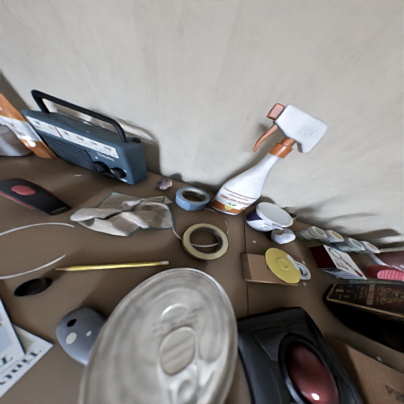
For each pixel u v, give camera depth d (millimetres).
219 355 65
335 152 242
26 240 152
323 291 229
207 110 228
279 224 254
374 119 192
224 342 69
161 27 162
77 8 163
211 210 320
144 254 183
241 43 159
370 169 255
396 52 142
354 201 333
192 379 56
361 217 378
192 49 172
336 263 253
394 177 259
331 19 134
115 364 54
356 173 268
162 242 207
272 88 187
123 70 206
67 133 207
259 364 120
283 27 144
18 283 123
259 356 124
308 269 262
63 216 190
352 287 210
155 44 175
